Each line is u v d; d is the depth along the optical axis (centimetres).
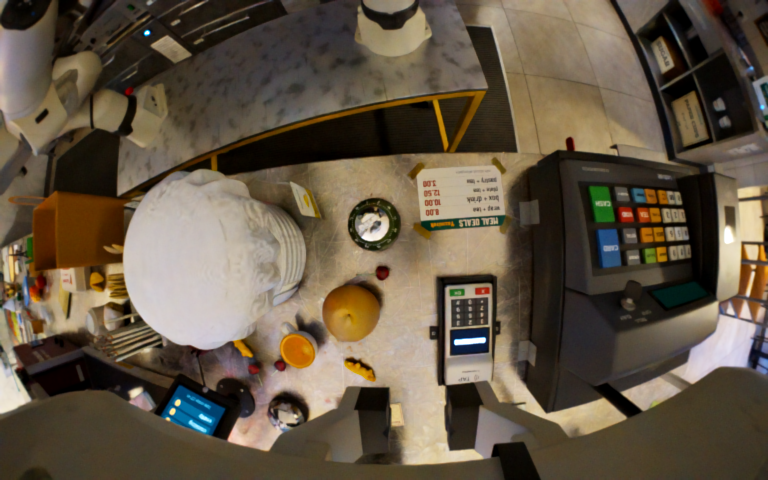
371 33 50.7
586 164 31.4
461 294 43.1
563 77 125.0
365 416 7.2
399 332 47.6
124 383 50.7
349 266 48.1
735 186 19.3
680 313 21.0
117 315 50.0
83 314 57.7
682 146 104.3
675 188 29.0
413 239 47.0
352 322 39.8
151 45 103.7
